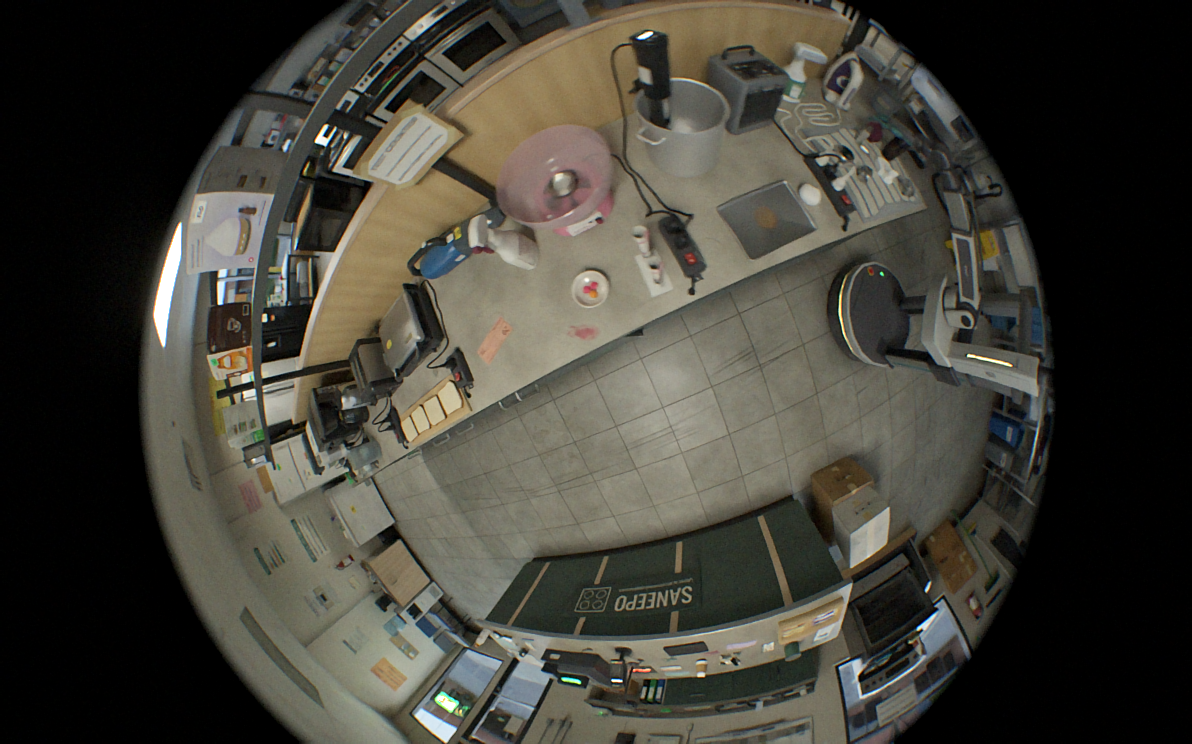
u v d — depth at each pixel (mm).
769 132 423
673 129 508
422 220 629
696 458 1606
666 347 1526
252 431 466
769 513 1404
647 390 1610
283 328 1960
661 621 1041
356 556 2488
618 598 1332
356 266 595
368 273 671
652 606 1165
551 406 1818
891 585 856
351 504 2513
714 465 1580
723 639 800
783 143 421
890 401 1095
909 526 1070
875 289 849
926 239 664
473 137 432
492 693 1891
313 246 1734
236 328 208
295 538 1651
